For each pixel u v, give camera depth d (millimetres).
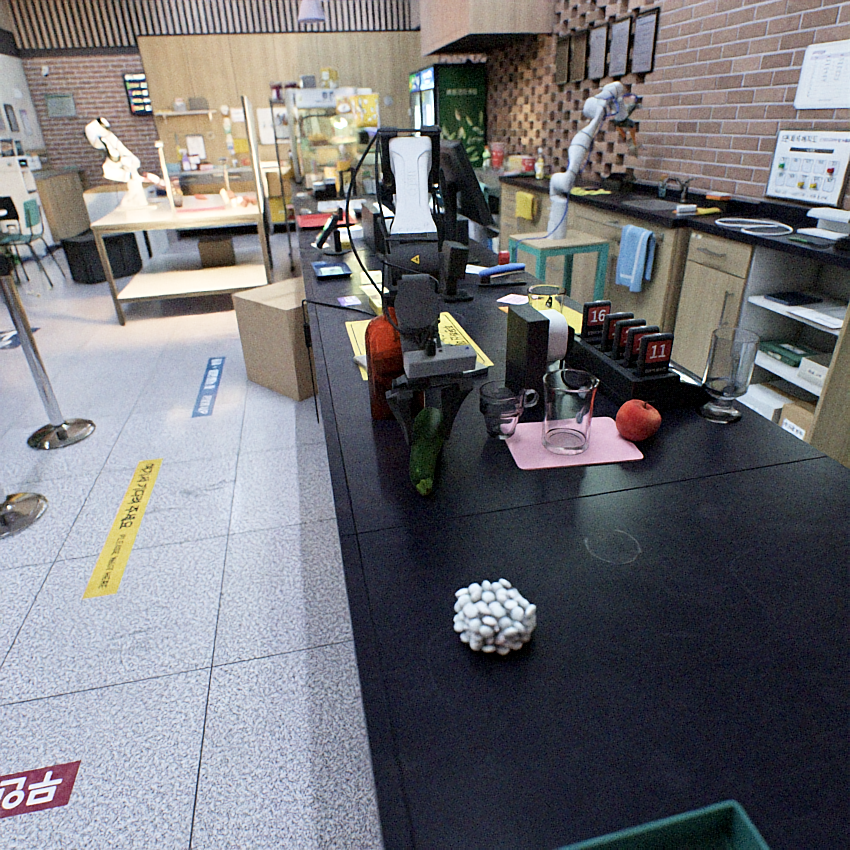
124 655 1680
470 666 541
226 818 1271
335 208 3286
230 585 1925
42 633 1763
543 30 4532
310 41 7395
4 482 2542
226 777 1353
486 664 542
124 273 6015
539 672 532
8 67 7788
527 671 534
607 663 538
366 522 741
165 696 1553
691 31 3050
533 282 1764
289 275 5817
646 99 3511
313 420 2970
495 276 1735
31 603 1878
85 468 2625
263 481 2479
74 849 1221
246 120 4086
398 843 409
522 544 692
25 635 1757
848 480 784
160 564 2029
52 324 4634
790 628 565
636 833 374
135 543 2136
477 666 541
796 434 2318
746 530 700
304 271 2001
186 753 1408
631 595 613
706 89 3003
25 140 8053
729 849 393
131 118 8798
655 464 838
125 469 2605
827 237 2198
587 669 533
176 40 7092
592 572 646
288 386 3188
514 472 832
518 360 1015
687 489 780
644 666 534
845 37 2223
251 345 3293
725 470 817
